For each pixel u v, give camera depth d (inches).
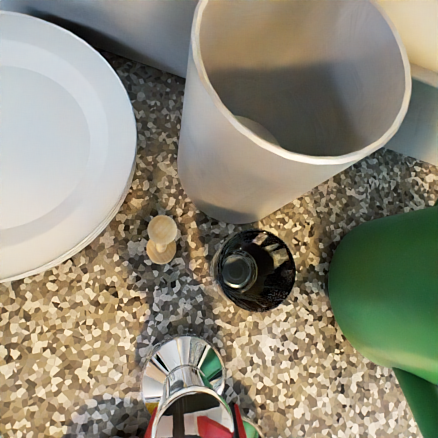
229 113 4.15
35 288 7.84
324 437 8.33
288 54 6.99
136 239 8.57
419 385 6.99
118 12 8.05
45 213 7.50
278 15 6.07
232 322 8.56
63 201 7.62
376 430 8.63
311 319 8.99
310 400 8.48
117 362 7.81
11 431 7.10
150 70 9.82
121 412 7.59
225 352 8.35
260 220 9.38
